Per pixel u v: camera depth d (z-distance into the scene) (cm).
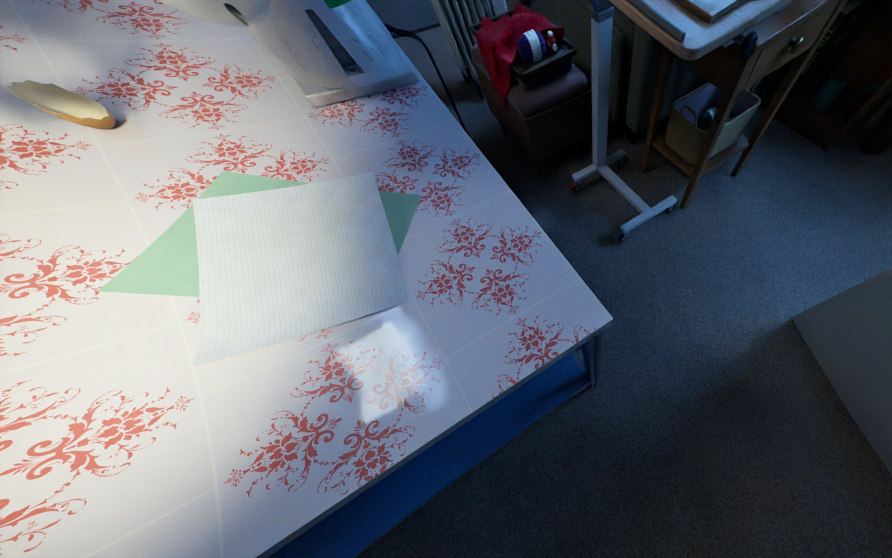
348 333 35.6
